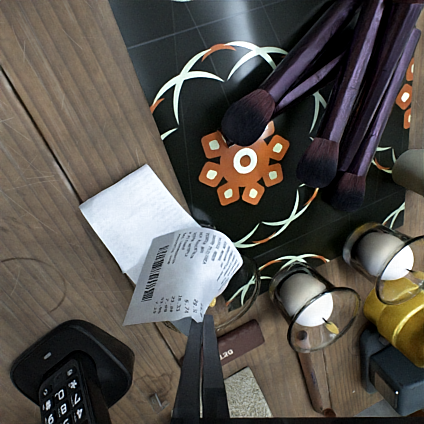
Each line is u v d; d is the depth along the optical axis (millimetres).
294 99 195
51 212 196
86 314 238
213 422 53
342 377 423
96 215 179
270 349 338
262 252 270
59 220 199
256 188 238
